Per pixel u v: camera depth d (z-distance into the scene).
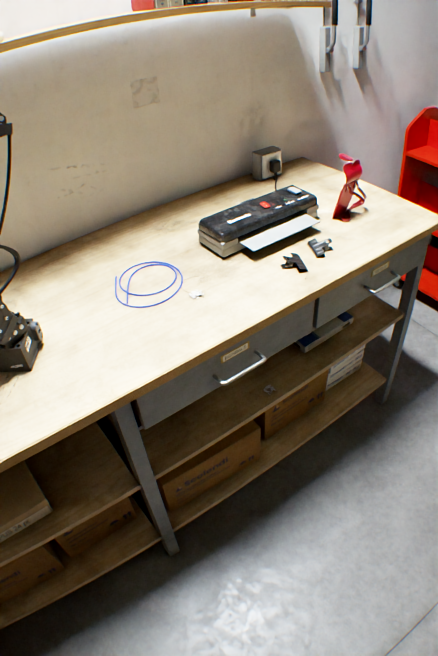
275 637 1.230
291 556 1.441
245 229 1.171
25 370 0.925
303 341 1.455
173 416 1.300
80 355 0.954
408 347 2.141
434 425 1.791
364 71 1.669
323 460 1.721
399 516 1.509
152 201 1.445
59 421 0.824
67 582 1.245
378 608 1.264
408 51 1.750
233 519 1.563
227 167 1.549
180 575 1.412
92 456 1.209
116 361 0.935
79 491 1.127
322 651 1.178
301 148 1.705
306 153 1.735
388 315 1.566
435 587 1.285
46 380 0.905
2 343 0.852
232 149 1.518
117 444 1.642
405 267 1.334
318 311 1.156
